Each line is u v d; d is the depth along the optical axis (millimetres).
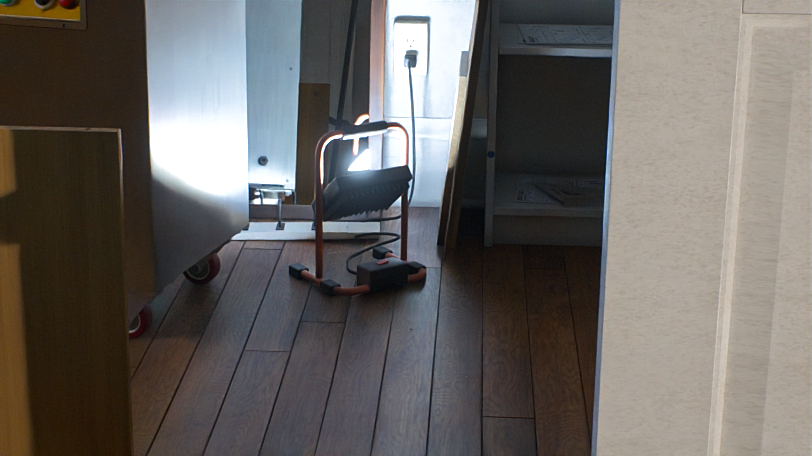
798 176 1489
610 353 1539
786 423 1564
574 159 3591
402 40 3529
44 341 2114
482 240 3415
